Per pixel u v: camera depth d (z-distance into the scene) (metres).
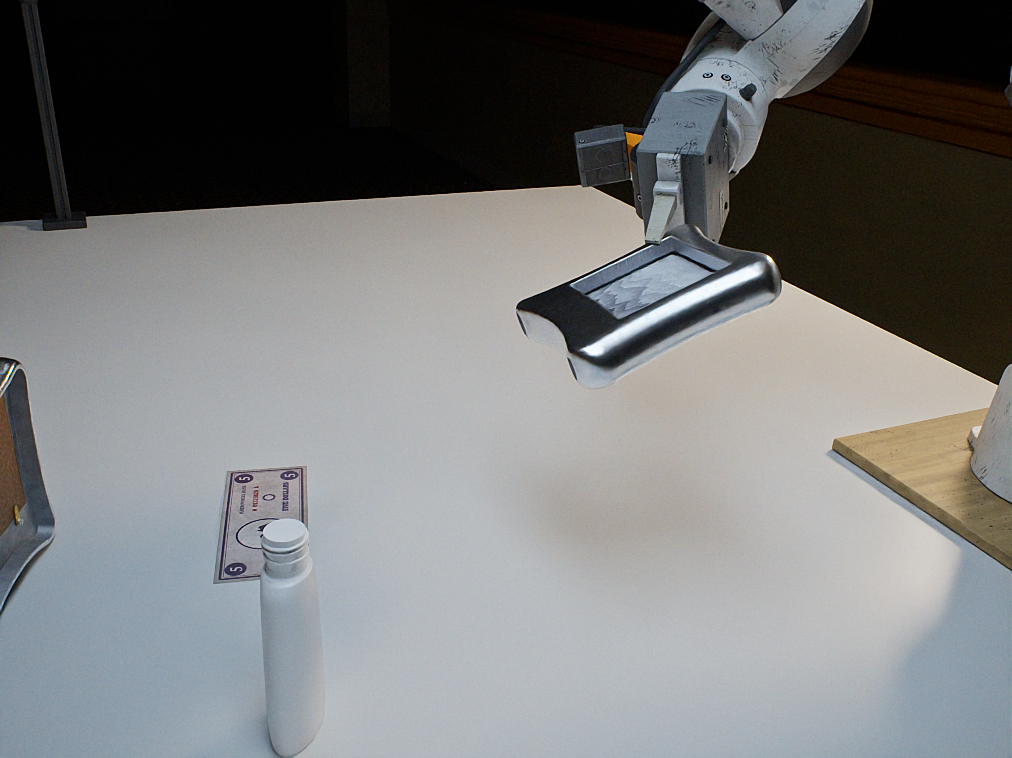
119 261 1.277
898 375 1.031
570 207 1.643
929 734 0.552
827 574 0.692
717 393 0.970
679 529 0.738
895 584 0.684
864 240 2.710
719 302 0.579
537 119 4.475
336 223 1.490
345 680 0.573
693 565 0.695
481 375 0.987
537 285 1.257
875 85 2.588
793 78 0.773
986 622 0.649
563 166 4.306
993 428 0.807
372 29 6.206
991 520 0.746
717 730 0.548
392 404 0.917
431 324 1.113
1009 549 0.710
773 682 0.586
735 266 0.587
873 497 0.794
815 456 0.855
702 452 0.854
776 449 0.865
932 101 2.418
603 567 0.689
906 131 2.502
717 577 0.683
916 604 0.664
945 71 8.813
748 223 3.171
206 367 0.977
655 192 0.680
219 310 1.126
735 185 3.204
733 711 0.563
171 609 0.626
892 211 2.602
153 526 0.713
